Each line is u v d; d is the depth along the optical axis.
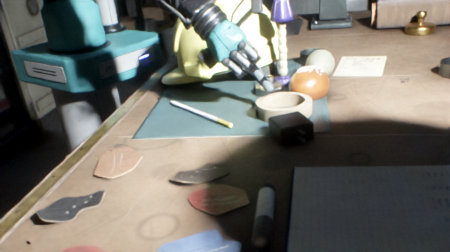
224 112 0.943
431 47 1.207
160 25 5.159
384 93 0.962
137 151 0.821
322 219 0.586
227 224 0.609
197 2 0.857
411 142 0.765
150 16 5.486
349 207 0.604
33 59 1.278
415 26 1.316
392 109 0.888
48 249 0.594
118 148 0.838
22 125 3.140
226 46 0.854
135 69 1.321
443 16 1.346
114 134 0.894
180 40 1.079
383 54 1.193
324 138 0.805
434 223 0.561
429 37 1.288
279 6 0.973
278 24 1.000
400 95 0.945
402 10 1.361
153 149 0.823
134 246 0.584
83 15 1.241
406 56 1.161
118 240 0.598
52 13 1.213
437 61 1.107
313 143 0.792
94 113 1.339
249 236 0.583
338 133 0.817
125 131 0.902
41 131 3.299
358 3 2.792
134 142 0.855
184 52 1.076
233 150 0.794
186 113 0.955
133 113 0.982
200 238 0.579
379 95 0.955
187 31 1.058
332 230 0.565
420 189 0.627
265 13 1.064
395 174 0.666
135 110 0.996
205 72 1.064
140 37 1.360
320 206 0.612
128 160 0.790
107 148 0.842
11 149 3.162
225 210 0.633
